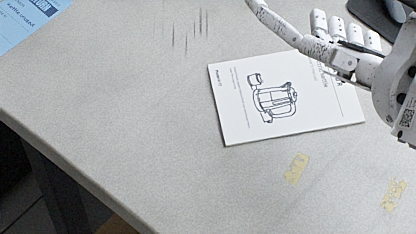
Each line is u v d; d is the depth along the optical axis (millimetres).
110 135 1042
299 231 975
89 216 1888
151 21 1122
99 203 1902
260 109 1048
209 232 977
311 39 809
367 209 985
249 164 1017
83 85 1078
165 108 1058
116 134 1042
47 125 1052
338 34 926
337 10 1121
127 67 1089
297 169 1011
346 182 1002
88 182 1024
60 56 1100
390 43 1094
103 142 1038
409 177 1003
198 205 994
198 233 977
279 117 1042
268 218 983
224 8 1129
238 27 1113
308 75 1070
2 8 1139
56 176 1353
